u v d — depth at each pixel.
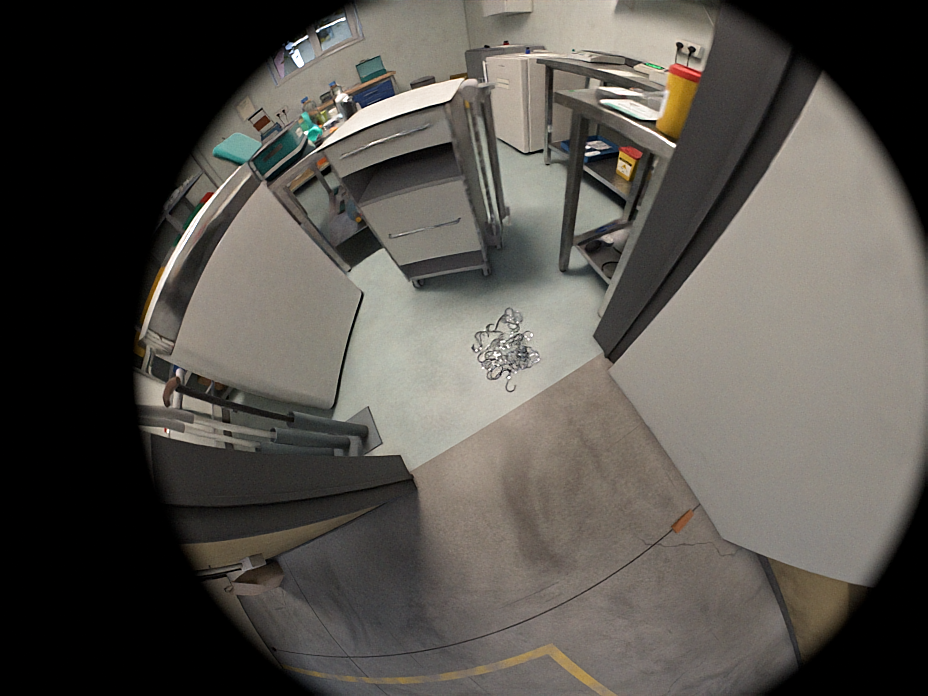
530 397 1.051
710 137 0.243
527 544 0.852
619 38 0.708
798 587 0.448
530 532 0.869
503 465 0.960
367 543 0.814
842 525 0.208
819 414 0.265
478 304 1.197
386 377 1.077
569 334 1.143
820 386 0.252
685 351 0.561
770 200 0.206
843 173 0.088
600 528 0.871
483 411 1.031
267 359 0.606
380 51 1.084
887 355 0.118
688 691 0.419
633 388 0.939
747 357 0.391
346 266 1.251
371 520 0.855
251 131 0.792
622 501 0.906
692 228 0.388
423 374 1.083
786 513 0.397
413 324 1.166
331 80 1.058
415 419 1.016
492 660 0.623
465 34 1.368
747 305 0.340
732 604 0.663
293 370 0.746
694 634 0.625
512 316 1.170
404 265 1.078
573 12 0.652
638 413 1.025
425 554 0.820
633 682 0.529
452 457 0.967
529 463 0.963
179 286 0.189
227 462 0.211
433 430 1.002
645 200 0.546
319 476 0.464
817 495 0.289
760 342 0.348
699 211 0.351
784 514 0.405
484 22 1.101
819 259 0.183
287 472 0.365
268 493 0.279
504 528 0.874
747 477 0.524
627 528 0.866
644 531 0.858
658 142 0.365
